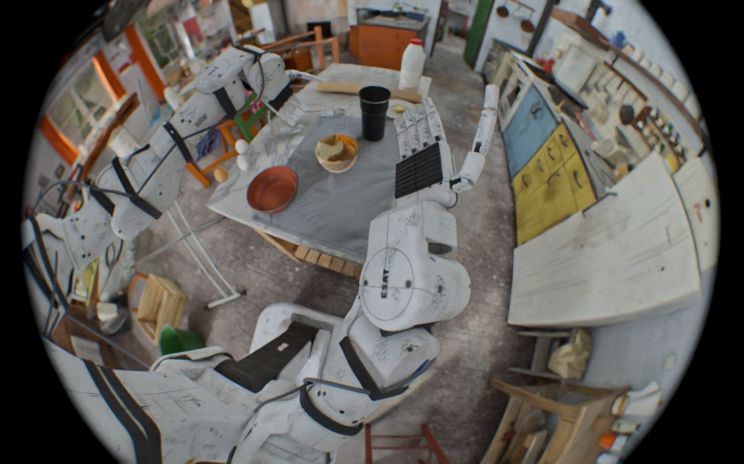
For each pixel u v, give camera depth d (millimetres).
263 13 2390
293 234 474
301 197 520
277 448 126
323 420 142
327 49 3019
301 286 1196
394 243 172
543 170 1082
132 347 755
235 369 283
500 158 1751
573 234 683
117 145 423
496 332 1069
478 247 1333
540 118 1133
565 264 693
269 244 1305
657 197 198
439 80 2437
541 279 846
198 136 256
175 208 1412
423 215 172
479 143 187
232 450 104
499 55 1909
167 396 94
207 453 78
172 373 146
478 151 182
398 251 165
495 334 1063
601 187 580
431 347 173
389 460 677
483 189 1561
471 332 1079
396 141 621
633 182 324
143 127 1789
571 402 489
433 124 240
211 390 196
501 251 1321
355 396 154
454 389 915
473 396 879
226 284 1162
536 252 962
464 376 950
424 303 136
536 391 666
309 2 2495
